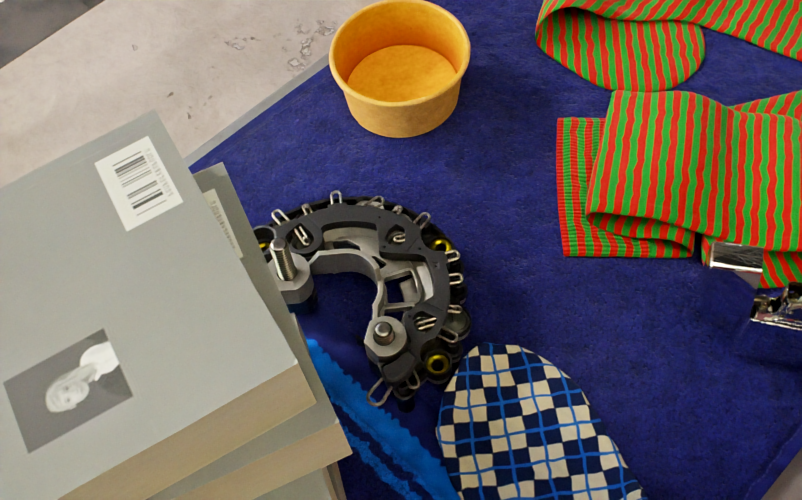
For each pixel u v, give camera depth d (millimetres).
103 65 1704
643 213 416
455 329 391
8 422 239
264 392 244
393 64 488
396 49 494
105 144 287
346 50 476
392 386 367
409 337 376
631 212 417
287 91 498
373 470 376
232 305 252
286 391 251
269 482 277
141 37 1739
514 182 451
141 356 246
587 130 463
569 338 403
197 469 258
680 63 485
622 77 481
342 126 476
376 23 482
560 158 454
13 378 246
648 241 425
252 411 249
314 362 404
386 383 366
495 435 379
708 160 434
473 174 455
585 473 368
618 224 429
